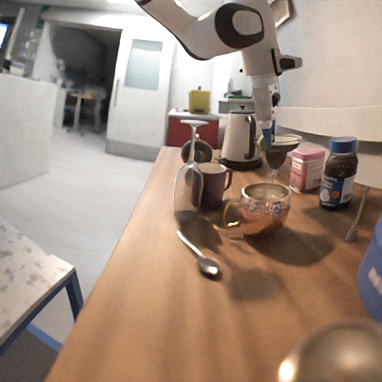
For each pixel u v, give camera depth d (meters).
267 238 0.176
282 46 0.956
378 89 0.338
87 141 2.960
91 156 2.288
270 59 0.360
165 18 0.411
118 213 1.067
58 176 1.383
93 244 0.578
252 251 0.147
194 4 3.182
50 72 3.708
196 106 1.889
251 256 0.134
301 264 0.085
